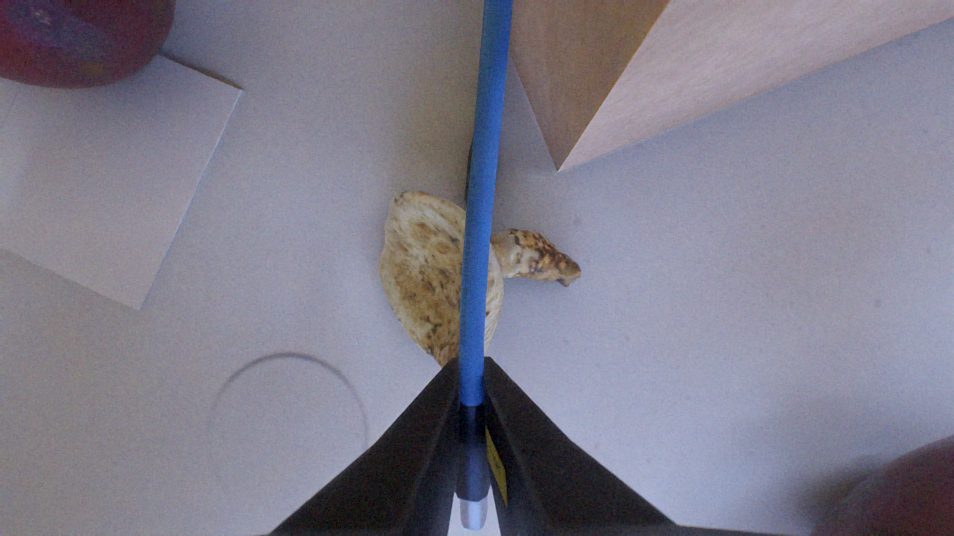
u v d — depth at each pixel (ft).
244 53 0.668
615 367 0.631
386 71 0.660
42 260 0.660
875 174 0.631
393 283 0.620
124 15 0.538
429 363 0.639
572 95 0.482
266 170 0.659
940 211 0.626
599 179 0.643
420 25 0.661
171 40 0.673
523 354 0.636
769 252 0.631
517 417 0.310
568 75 0.482
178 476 0.644
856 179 0.631
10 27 0.495
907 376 0.617
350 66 0.662
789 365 0.623
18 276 0.665
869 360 0.620
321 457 0.639
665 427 0.625
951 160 0.628
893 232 0.626
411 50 0.660
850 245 0.628
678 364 0.628
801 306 0.626
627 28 0.311
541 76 0.577
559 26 0.477
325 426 0.640
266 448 0.642
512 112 0.651
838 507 0.539
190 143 0.661
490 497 0.629
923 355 0.618
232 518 0.639
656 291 0.634
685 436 0.624
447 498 0.330
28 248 0.662
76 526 0.646
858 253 0.627
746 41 0.380
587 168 0.644
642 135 0.618
